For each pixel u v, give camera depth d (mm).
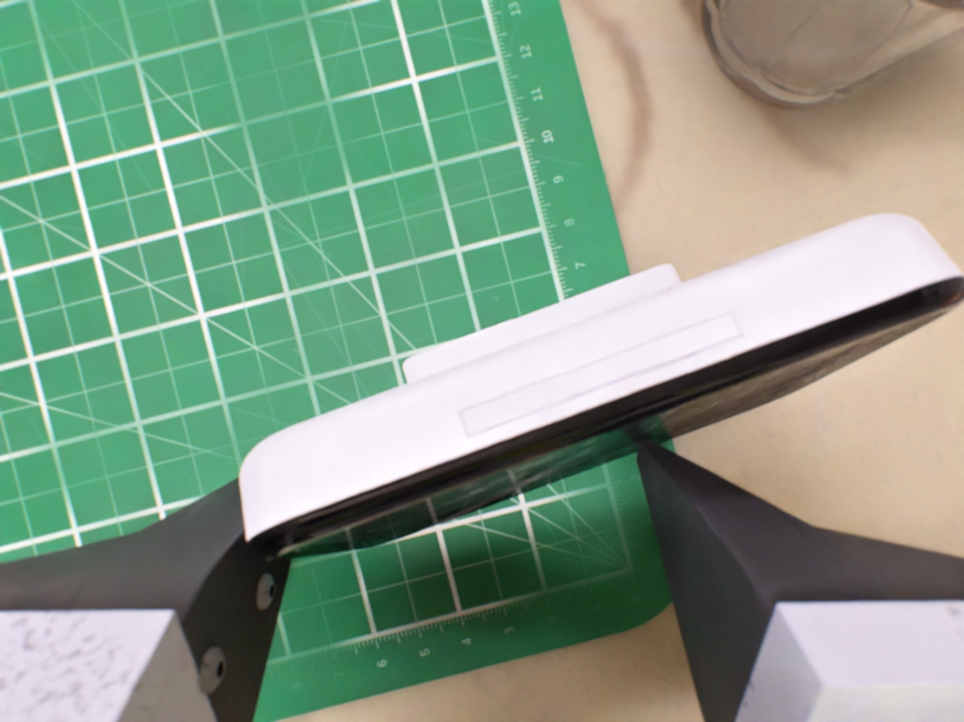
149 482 166
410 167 166
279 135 166
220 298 166
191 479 166
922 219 169
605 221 166
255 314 166
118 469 166
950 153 169
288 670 166
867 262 87
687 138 169
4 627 71
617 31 169
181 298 166
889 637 69
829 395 169
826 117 169
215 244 166
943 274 86
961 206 169
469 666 165
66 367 166
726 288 88
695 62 169
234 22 166
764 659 77
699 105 169
